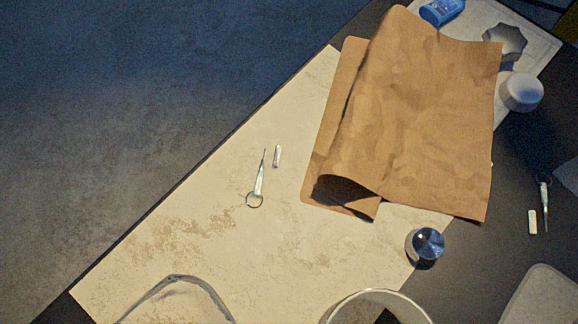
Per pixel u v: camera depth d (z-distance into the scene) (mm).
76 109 1453
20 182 1349
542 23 1643
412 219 510
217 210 508
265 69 1532
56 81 1494
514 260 495
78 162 1380
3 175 1357
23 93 1473
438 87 567
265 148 536
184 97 1481
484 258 495
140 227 498
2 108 1449
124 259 484
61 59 1530
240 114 1460
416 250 474
